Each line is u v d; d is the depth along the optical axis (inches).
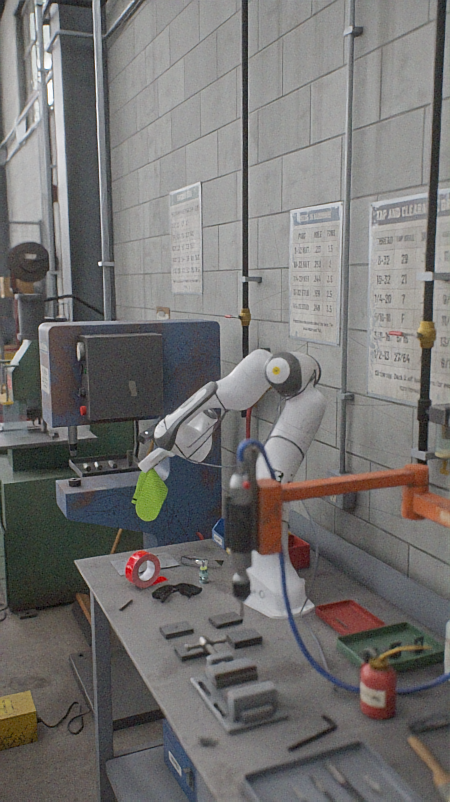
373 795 50.97
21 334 159.30
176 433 82.88
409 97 78.77
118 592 84.56
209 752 55.88
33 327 159.28
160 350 112.37
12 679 131.15
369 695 59.80
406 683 65.18
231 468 131.09
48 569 157.62
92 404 109.39
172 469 121.21
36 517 154.90
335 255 94.08
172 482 121.55
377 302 86.40
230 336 127.30
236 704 58.59
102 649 94.13
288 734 58.00
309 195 99.32
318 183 96.98
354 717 60.19
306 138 99.01
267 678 61.33
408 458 83.28
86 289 197.69
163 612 79.36
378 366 87.10
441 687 64.54
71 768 107.18
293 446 77.94
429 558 81.12
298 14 98.74
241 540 58.58
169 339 117.66
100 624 93.51
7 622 153.01
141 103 163.64
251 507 58.57
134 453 189.99
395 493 86.05
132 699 120.97
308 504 105.72
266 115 109.18
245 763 54.59
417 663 67.52
